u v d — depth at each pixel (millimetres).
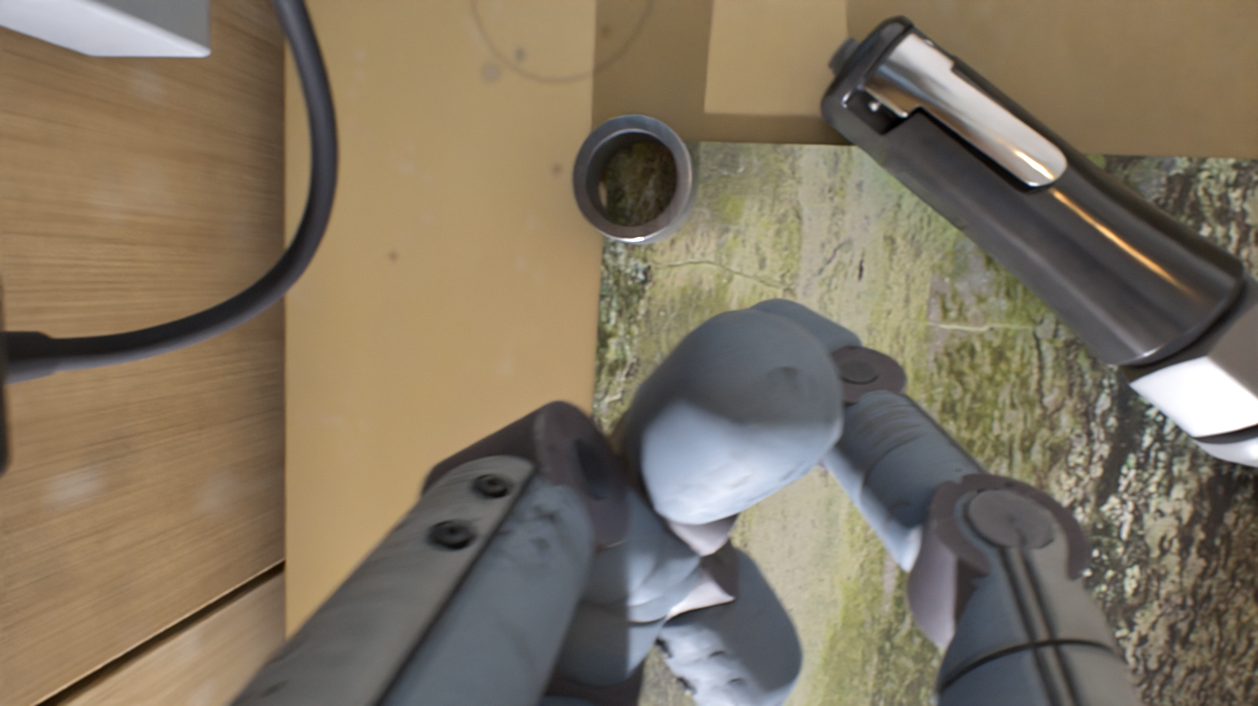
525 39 217
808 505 216
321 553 260
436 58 224
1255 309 152
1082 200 159
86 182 189
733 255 211
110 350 142
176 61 213
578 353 227
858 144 188
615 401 225
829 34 198
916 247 199
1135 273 157
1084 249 160
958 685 68
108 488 204
